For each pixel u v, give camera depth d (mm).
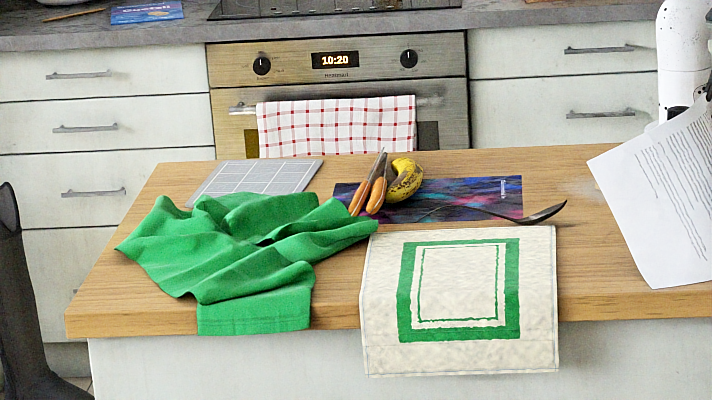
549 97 4023
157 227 2571
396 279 2362
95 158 4160
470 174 2794
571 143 4054
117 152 4151
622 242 2448
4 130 4156
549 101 4026
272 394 2389
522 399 2361
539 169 2794
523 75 4012
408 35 3979
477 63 4012
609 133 4039
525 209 2612
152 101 4104
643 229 2326
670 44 2586
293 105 3991
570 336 2327
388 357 2312
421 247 2475
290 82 4037
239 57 4028
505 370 2305
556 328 2281
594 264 2374
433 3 4022
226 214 2633
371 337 2305
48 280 4270
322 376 2374
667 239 2315
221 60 4034
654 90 3998
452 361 2307
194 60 4064
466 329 2291
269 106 3994
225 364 2380
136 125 4126
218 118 4079
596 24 3961
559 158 2842
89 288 2422
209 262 2442
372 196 2612
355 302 2304
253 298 2321
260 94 4052
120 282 2436
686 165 2295
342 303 2305
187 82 4082
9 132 4157
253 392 2390
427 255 2442
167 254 2494
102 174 4172
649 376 2336
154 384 2399
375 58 4003
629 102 4012
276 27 3982
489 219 2579
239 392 2392
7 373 4149
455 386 2363
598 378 2343
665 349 2322
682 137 2291
